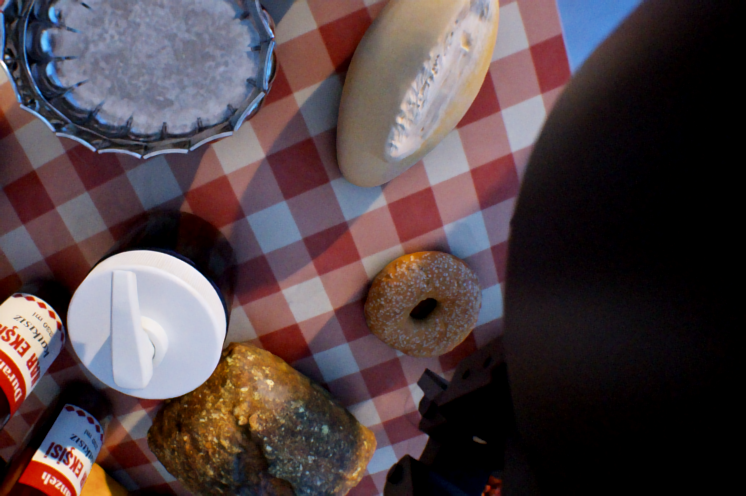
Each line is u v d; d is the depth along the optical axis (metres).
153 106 0.273
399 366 0.347
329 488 0.296
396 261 0.304
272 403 0.294
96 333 0.236
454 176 0.292
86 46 0.261
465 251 0.310
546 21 0.253
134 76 0.267
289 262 0.320
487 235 0.305
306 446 0.290
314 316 0.334
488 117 0.277
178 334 0.233
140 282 0.224
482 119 0.277
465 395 0.078
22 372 0.254
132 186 0.305
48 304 0.308
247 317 0.337
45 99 0.244
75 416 0.329
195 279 0.234
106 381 0.248
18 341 0.262
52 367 0.366
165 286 0.224
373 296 0.307
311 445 0.291
